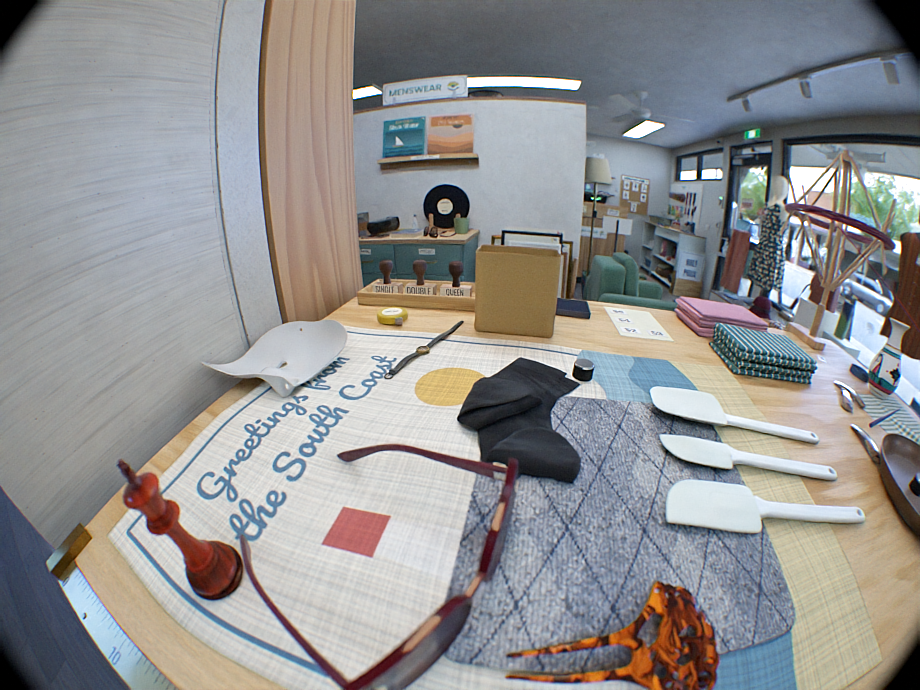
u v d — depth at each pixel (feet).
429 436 0.918
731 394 1.030
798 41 1.501
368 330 1.595
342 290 2.157
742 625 0.306
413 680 0.333
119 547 0.416
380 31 4.783
